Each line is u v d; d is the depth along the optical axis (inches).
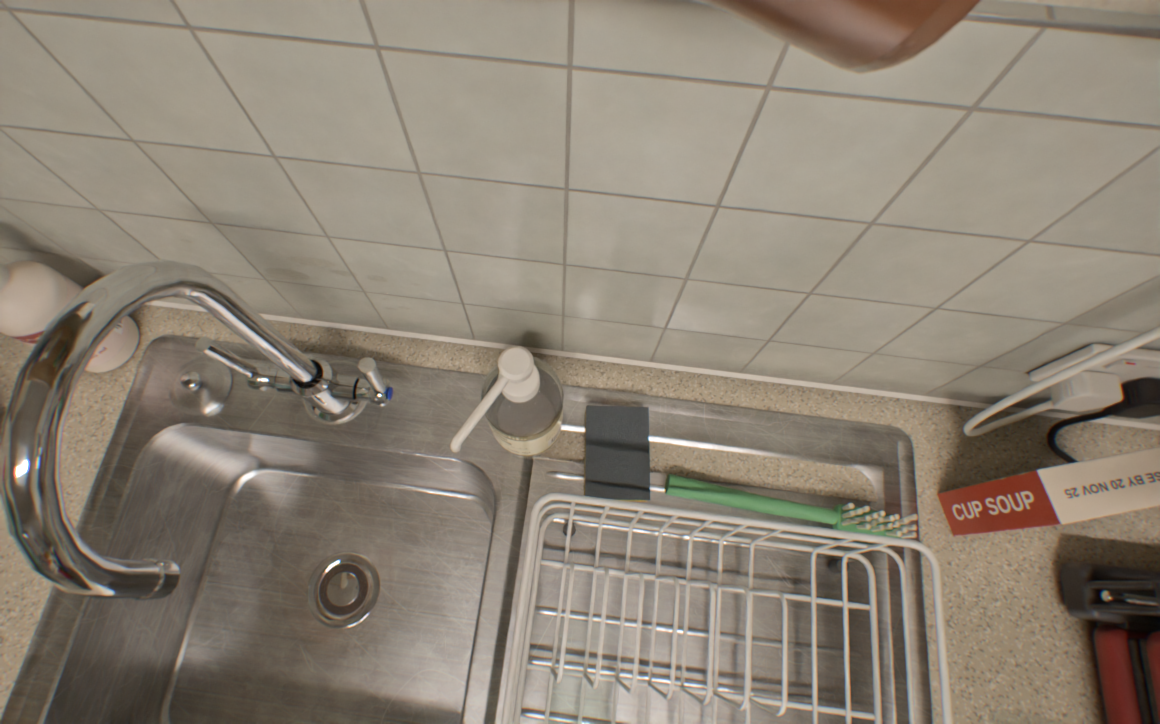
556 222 17.13
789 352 23.47
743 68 11.42
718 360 25.19
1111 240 14.70
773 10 5.55
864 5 5.18
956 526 23.79
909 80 11.19
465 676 28.34
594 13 10.74
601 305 21.76
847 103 11.87
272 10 11.60
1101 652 21.79
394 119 14.01
